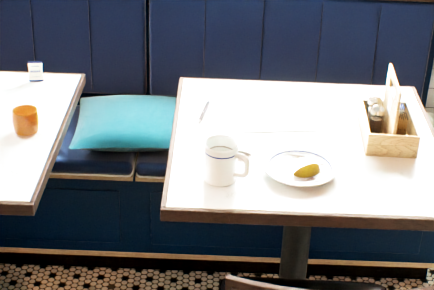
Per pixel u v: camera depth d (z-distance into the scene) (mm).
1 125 2061
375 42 2732
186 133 2059
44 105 2168
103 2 2678
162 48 2756
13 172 1864
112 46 2755
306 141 2044
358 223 1763
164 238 2611
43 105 2168
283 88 2310
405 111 2129
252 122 2120
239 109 2183
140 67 2792
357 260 2651
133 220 2584
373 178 1898
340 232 2588
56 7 2689
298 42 2737
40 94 2226
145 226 2596
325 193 1833
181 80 2340
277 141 2039
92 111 2570
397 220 1757
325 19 2695
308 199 1809
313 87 2329
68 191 2525
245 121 2123
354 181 1883
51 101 2191
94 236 2612
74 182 2515
